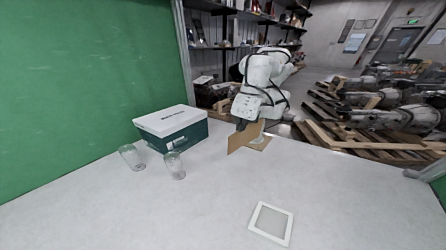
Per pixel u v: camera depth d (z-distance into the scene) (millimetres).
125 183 666
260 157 822
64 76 574
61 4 499
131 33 690
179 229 504
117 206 573
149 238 481
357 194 625
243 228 508
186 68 972
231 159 807
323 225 518
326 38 7728
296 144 929
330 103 3045
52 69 541
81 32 562
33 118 556
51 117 595
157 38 793
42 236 484
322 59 8325
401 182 680
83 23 556
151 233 493
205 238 482
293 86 4652
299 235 491
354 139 1984
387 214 553
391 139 1954
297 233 496
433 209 571
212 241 475
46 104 568
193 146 905
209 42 3549
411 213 557
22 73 494
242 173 721
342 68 7981
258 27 5030
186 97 1141
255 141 919
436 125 1637
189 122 784
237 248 459
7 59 461
